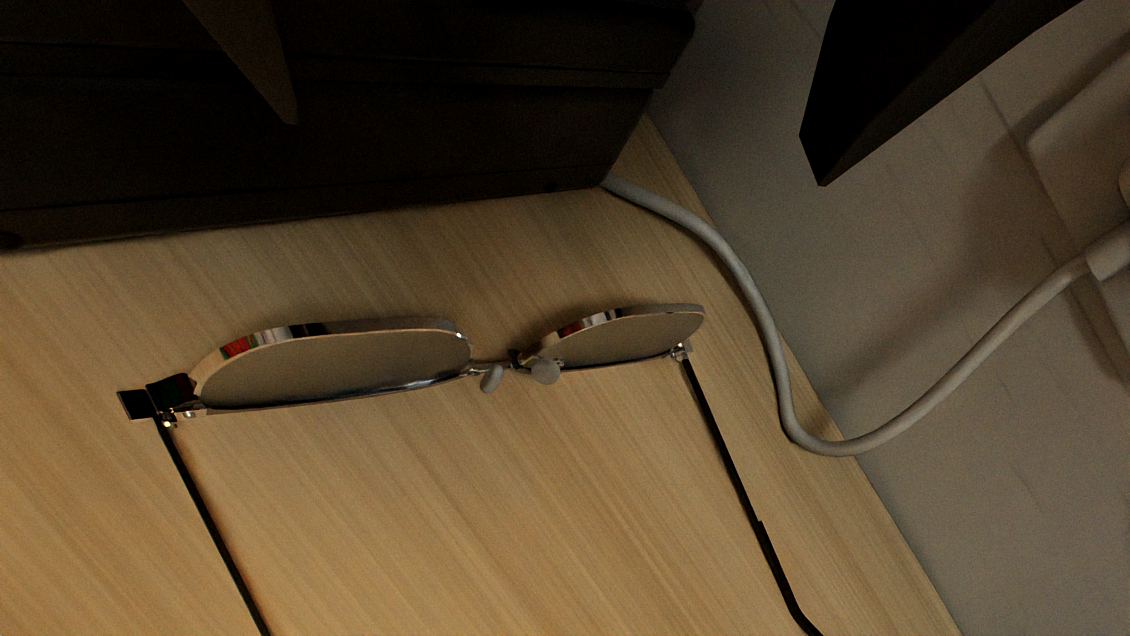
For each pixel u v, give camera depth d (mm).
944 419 257
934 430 262
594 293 218
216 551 139
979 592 290
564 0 147
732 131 246
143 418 131
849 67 96
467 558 171
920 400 223
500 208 204
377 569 157
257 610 137
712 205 267
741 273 250
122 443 134
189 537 137
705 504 226
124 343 138
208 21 58
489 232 199
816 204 242
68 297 134
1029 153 189
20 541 121
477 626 168
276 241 161
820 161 106
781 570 235
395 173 162
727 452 231
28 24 95
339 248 170
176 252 148
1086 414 225
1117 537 241
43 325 131
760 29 222
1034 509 255
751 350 260
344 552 154
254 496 145
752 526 237
